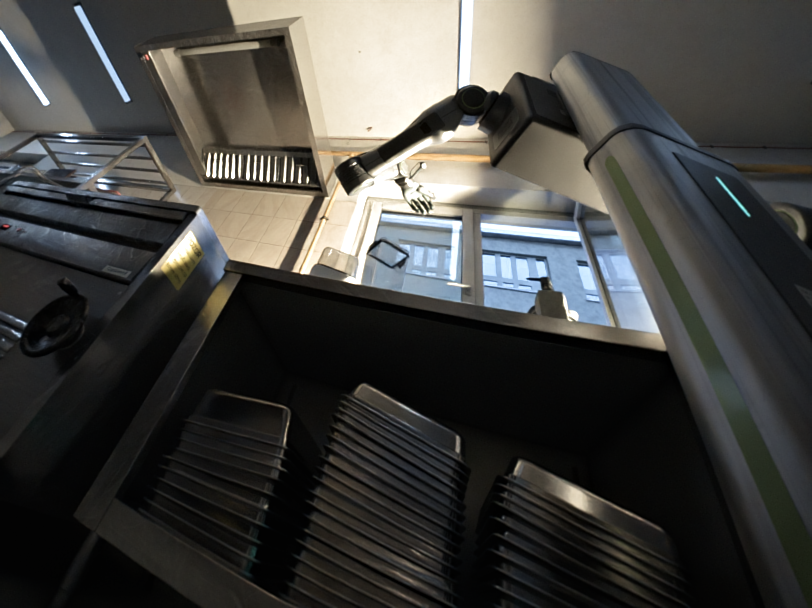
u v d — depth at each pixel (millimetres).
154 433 790
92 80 4350
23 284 1019
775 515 227
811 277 359
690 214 414
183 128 2857
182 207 1148
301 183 2826
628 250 472
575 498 605
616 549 535
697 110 2332
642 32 2186
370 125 3345
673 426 712
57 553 878
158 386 869
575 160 831
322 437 1356
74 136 2965
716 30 2040
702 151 557
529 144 847
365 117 3309
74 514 665
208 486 717
